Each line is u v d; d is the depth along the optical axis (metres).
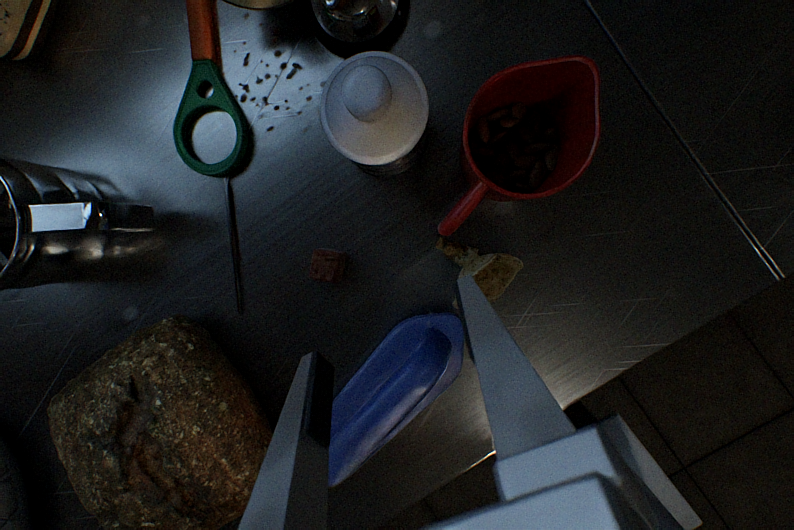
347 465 0.342
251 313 0.427
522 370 0.119
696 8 0.387
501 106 0.378
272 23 0.412
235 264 0.421
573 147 0.339
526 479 0.097
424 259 0.413
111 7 0.422
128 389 0.360
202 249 0.428
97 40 0.424
